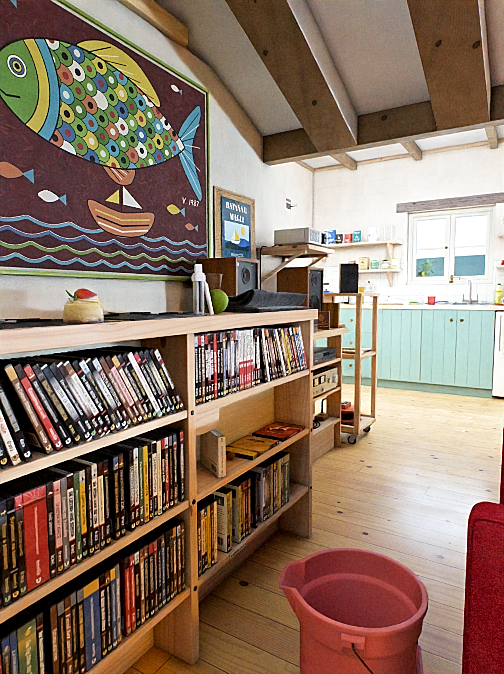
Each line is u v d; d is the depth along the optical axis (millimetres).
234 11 1864
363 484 2422
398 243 5240
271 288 3016
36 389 821
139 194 1956
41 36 1544
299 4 1868
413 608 1126
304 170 5549
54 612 874
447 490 2344
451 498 2251
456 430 3379
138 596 1066
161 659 1261
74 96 1663
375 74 2227
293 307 1644
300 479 1880
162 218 2082
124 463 1030
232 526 1440
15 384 786
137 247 1959
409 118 2379
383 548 1809
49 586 853
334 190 5637
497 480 2467
